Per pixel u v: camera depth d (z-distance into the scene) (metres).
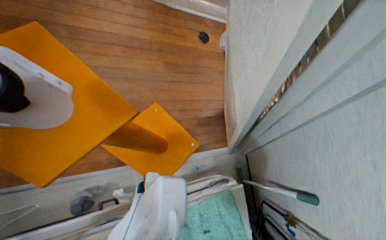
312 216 0.503
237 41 0.423
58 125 0.418
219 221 0.613
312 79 0.272
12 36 0.384
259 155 1.031
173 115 1.231
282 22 0.155
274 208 0.805
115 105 0.485
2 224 0.781
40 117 0.379
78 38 0.960
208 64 1.406
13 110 0.331
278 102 0.420
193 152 1.301
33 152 0.394
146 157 1.111
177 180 0.192
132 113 0.508
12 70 0.327
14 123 0.366
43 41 0.411
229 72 0.702
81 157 0.442
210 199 0.596
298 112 0.396
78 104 0.441
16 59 0.382
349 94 0.244
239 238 0.653
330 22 0.227
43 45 0.411
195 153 1.309
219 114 1.443
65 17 0.933
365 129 0.272
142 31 1.143
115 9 1.063
